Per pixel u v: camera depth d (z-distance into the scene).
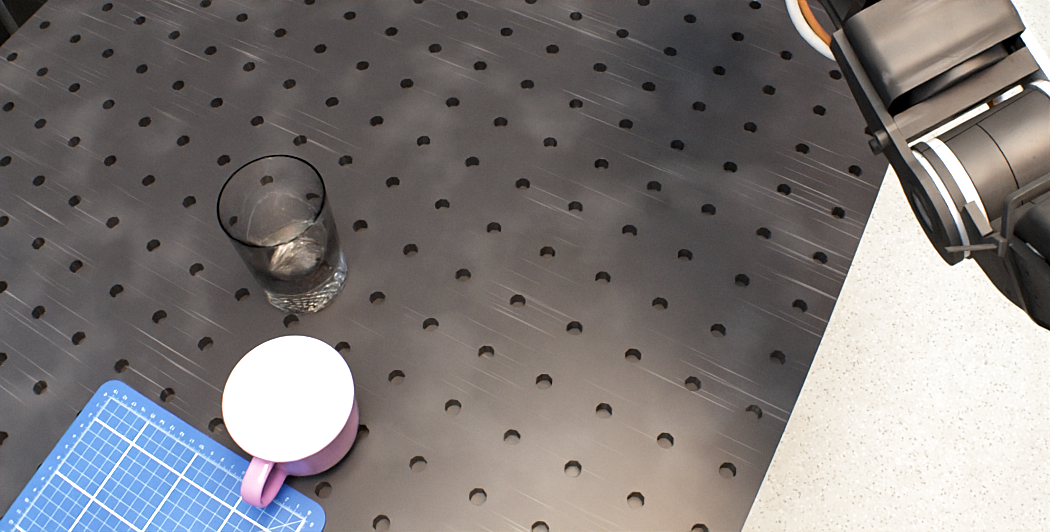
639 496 0.641
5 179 0.789
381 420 0.665
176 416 0.668
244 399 0.621
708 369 0.681
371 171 0.782
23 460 0.650
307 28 0.874
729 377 0.677
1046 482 1.353
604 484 0.637
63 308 0.718
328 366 0.632
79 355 0.695
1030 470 1.364
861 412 1.427
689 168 0.777
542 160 0.784
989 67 0.390
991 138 0.380
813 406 1.435
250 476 0.582
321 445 0.583
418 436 0.658
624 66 0.839
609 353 0.690
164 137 0.808
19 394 0.678
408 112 0.815
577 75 0.834
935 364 1.466
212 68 0.850
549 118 0.808
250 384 0.626
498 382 0.679
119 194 0.776
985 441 1.393
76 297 0.723
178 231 0.755
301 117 0.815
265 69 0.847
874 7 0.388
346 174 0.781
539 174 0.777
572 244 0.740
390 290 0.721
